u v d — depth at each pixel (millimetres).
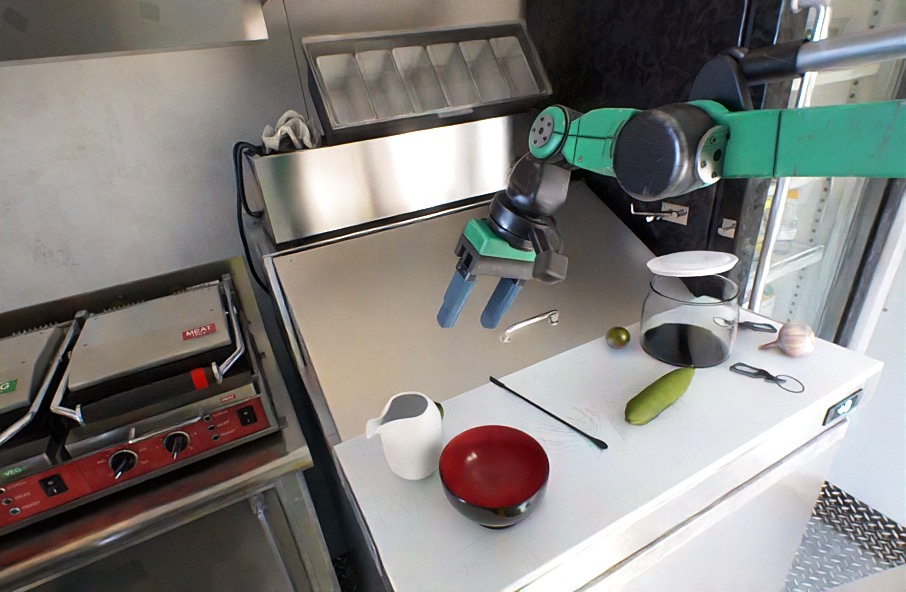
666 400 591
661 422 599
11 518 663
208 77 924
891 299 1248
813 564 1395
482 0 1104
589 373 706
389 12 1025
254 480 739
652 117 256
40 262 916
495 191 987
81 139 873
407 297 799
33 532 678
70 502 687
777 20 677
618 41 924
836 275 1169
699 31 780
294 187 803
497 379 718
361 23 1009
